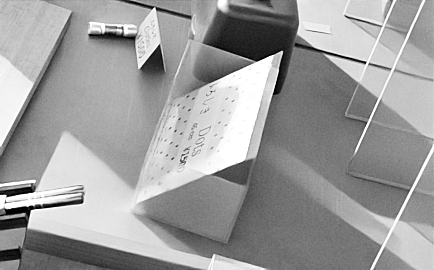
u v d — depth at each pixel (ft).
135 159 3.862
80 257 3.427
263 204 3.859
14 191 3.158
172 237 3.647
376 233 3.895
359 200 3.993
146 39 4.241
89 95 4.038
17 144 3.774
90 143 3.864
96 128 3.924
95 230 3.587
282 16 4.109
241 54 4.176
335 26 4.725
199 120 3.816
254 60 4.193
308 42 4.597
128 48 4.282
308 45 4.582
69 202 3.077
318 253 3.758
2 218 3.075
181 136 3.803
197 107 3.896
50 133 3.850
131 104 4.059
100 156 3.831
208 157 3.591
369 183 4.071
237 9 4.079
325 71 4.485
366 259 3.793
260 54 4.178
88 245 3.392
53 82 4.040
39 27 4.132
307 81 4.410
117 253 3.404
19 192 3.160
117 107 4.029
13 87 3.867
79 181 3.723
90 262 3.437
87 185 3.719
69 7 4.373
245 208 3.824
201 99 3.925
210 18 4.150
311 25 4.683
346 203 3.966
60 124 3.894
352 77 4.501
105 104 4.024
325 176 4.040
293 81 4.388
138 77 4.175
